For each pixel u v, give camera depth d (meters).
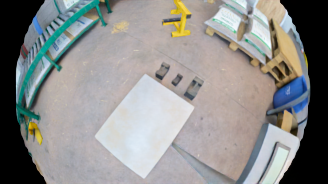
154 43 1.245
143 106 0.919
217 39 1.319
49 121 0.879
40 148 0.731
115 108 0.978
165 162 0.837
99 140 0.806
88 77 1.077
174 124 0.877
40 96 0.969
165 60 1.167
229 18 1.113
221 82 1.102
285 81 0.938
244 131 0.929
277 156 0.073
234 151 0.864
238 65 1.192
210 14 1.528
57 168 0.698
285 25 1.414
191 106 0.931
